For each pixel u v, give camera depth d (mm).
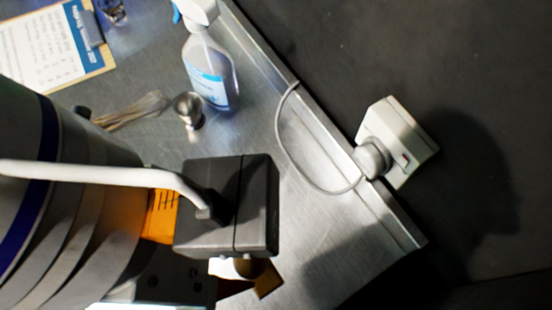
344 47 467
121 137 648
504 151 324
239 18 689
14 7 784
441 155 407
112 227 157
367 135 461
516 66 272
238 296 536
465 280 504
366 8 389
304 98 613
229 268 553
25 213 125
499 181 349
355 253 563
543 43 245
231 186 158
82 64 712
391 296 843
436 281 588
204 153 635
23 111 134
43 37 742
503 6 256
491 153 339
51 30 750
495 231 393
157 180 113
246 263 301
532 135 290
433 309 416
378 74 433
